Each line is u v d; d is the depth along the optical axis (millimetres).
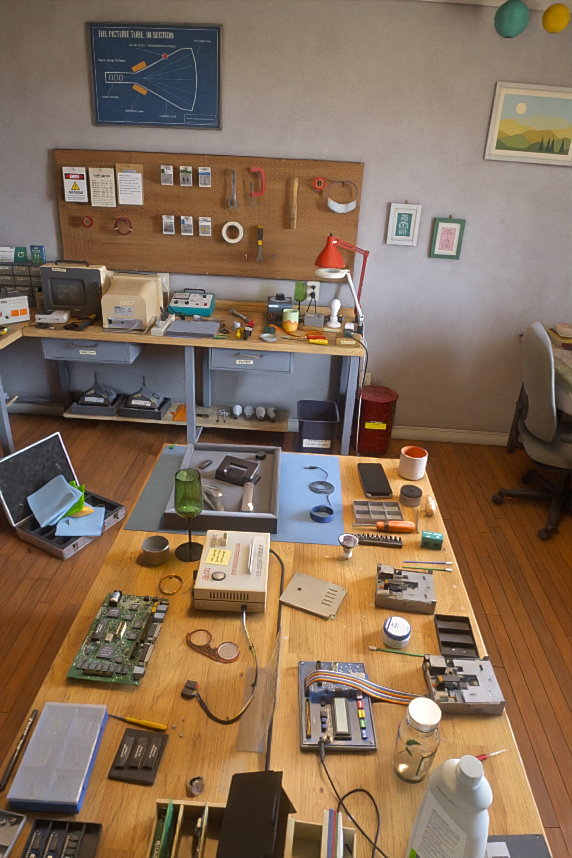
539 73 2686
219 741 915
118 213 3068
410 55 2687
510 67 2683
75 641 1085
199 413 3435
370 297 3231
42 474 2649
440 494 3036
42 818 772
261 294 3257
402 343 3342
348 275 2798
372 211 3022
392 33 2649
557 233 3017
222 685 1014
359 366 3238
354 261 3120
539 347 2438
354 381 2839
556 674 1980
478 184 2932
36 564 2373
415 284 3184
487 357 3352
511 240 3048
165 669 1039
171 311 3113
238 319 3118
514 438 2778
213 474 1609
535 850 771
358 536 1407
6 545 2473
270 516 1409
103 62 2758
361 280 3069
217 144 2913
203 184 2941
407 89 2754
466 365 3382
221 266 3170
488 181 2922
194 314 3115
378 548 1396
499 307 3215
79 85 2817
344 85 2761
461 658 1060
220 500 1493
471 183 2932
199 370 3487
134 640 1078
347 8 2613
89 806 807
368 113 2812
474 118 2794
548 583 2422
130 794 827
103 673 1002
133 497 2867
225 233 3041
